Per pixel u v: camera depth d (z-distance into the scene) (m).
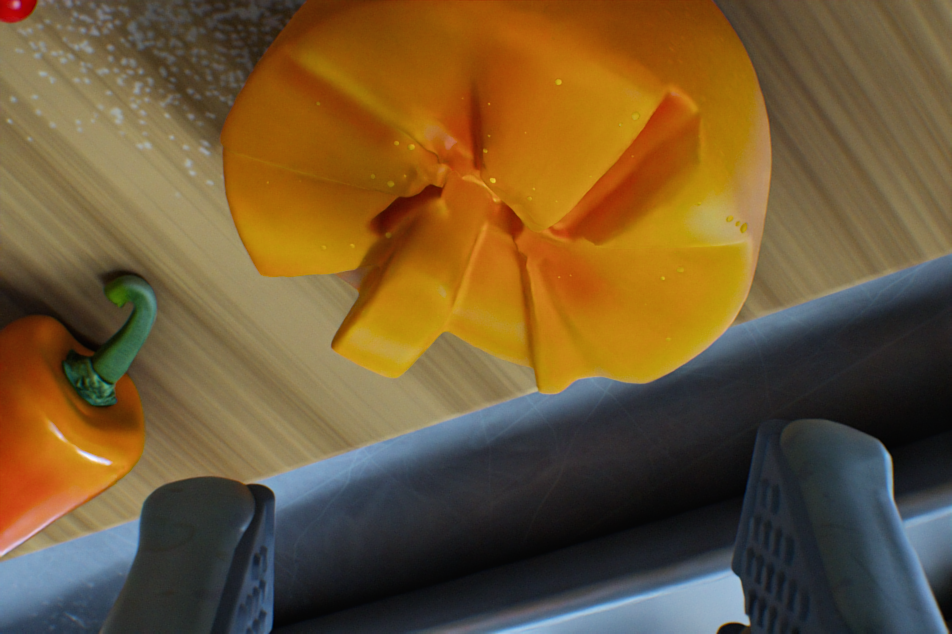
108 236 0.375
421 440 0.449
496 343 0.313
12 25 0.332
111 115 0.346
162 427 0.426
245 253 0.370
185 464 0.437
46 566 0.542
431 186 0.283
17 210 0.374
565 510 0.460
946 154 0.310
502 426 0.437
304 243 0.288
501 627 0.437
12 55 0.338
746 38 0.300
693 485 0.441
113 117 0.346
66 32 0.330
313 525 0.490
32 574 0.548
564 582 0.448
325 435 0.415
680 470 0.437
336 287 0.373
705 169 0.258
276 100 0.268
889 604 0.136
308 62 0.261
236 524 0.161
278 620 0.536
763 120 0.280
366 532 0.487
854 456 0.157
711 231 0.265
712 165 0.258
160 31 0.326
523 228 0.280
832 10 0.291
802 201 0.327
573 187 0.263
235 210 0.289
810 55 0.300
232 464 0.432
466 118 0.266
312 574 0.511
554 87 0.253
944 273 0.366
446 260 0.280
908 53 0.295
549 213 0.268
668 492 0.445
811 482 0.153
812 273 0.341
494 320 0.305
